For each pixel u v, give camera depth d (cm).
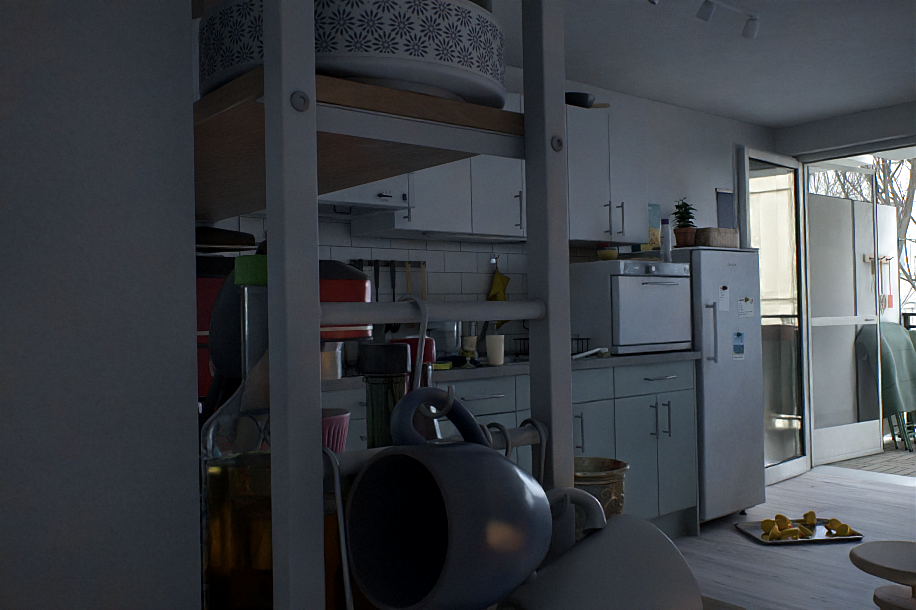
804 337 549.3
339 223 343.1
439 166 336.5
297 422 40.6
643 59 401.5
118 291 40.0
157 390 41.0
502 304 50.2
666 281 390.6
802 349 548.3
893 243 681.1
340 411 99.7
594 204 396.3
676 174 493.7
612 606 45.0
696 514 401.7
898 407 617.3
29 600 37.2
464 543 38.0
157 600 40.8
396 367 49.2
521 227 359.2
